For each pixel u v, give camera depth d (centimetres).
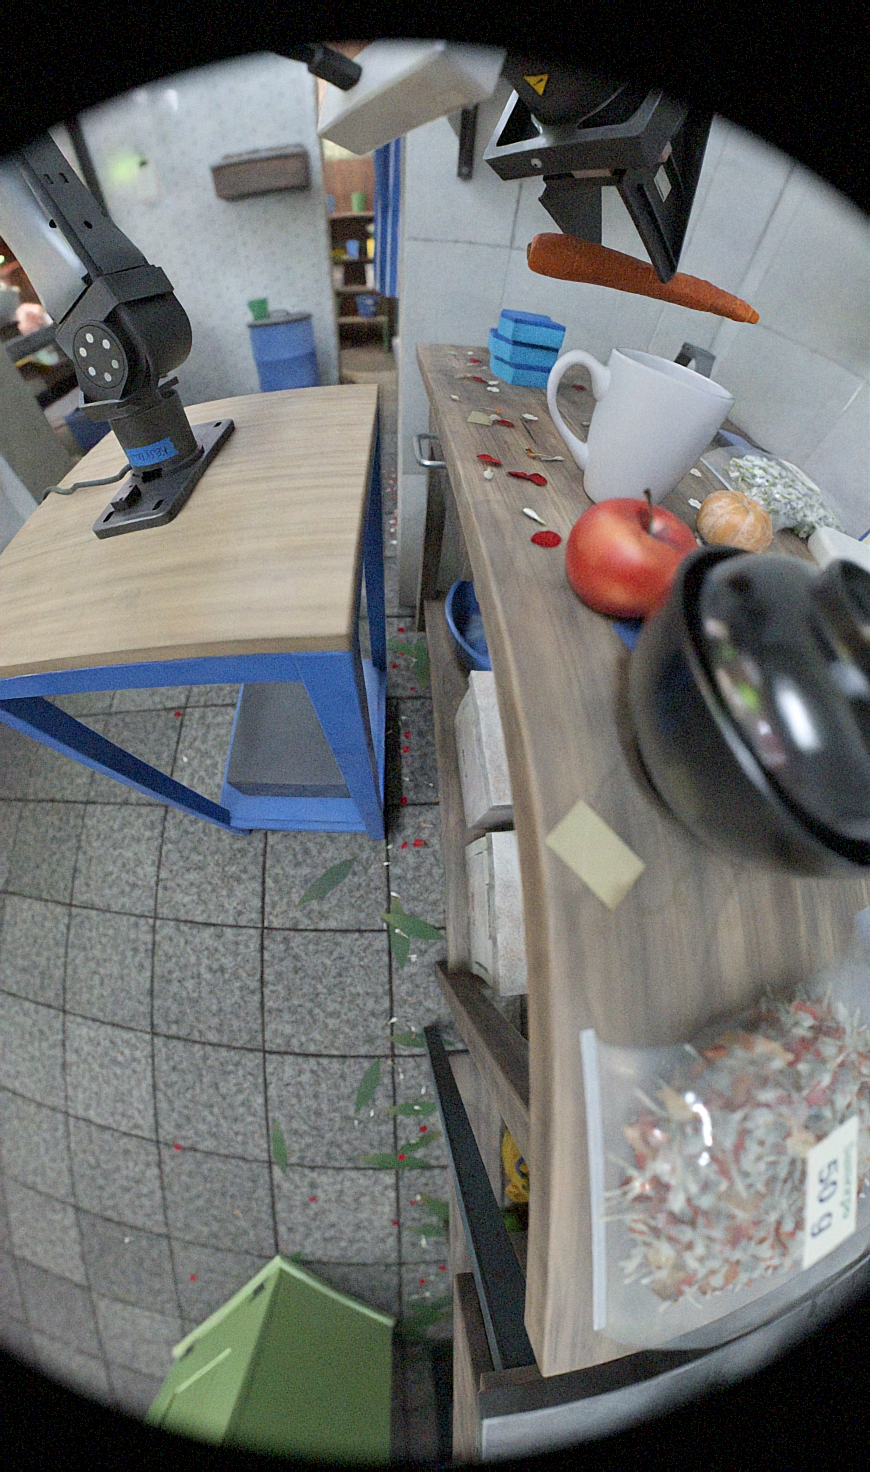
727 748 7.3
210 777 91.3
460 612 90.0
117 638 17.6
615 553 13.4
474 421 27.1
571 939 12.0
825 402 23.3
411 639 107.7
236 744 67.8
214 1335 30.1
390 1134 60.1
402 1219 51.1
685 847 13.1
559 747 14.8
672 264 9.6
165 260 98.3
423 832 86.8
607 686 16.0
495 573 18.6
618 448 17.2
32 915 74.9
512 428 27.0
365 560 56.7
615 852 13.1
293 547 20.0
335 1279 43.4
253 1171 54.9
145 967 72.7
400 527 85.3
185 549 20.4
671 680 8.9
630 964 11.5
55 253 7.3
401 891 81.6
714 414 12.7
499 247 29.4
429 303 38.3
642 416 14.6
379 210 32.9
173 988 71.3
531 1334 6.0
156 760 93.0
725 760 7.4
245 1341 25.6
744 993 10.6
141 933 75.8
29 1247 35.5
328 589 18.5
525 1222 40.6
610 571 13.9
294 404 30.3
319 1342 28.6
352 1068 66.3
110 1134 54.8
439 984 66.4
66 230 6.2
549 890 12.7
